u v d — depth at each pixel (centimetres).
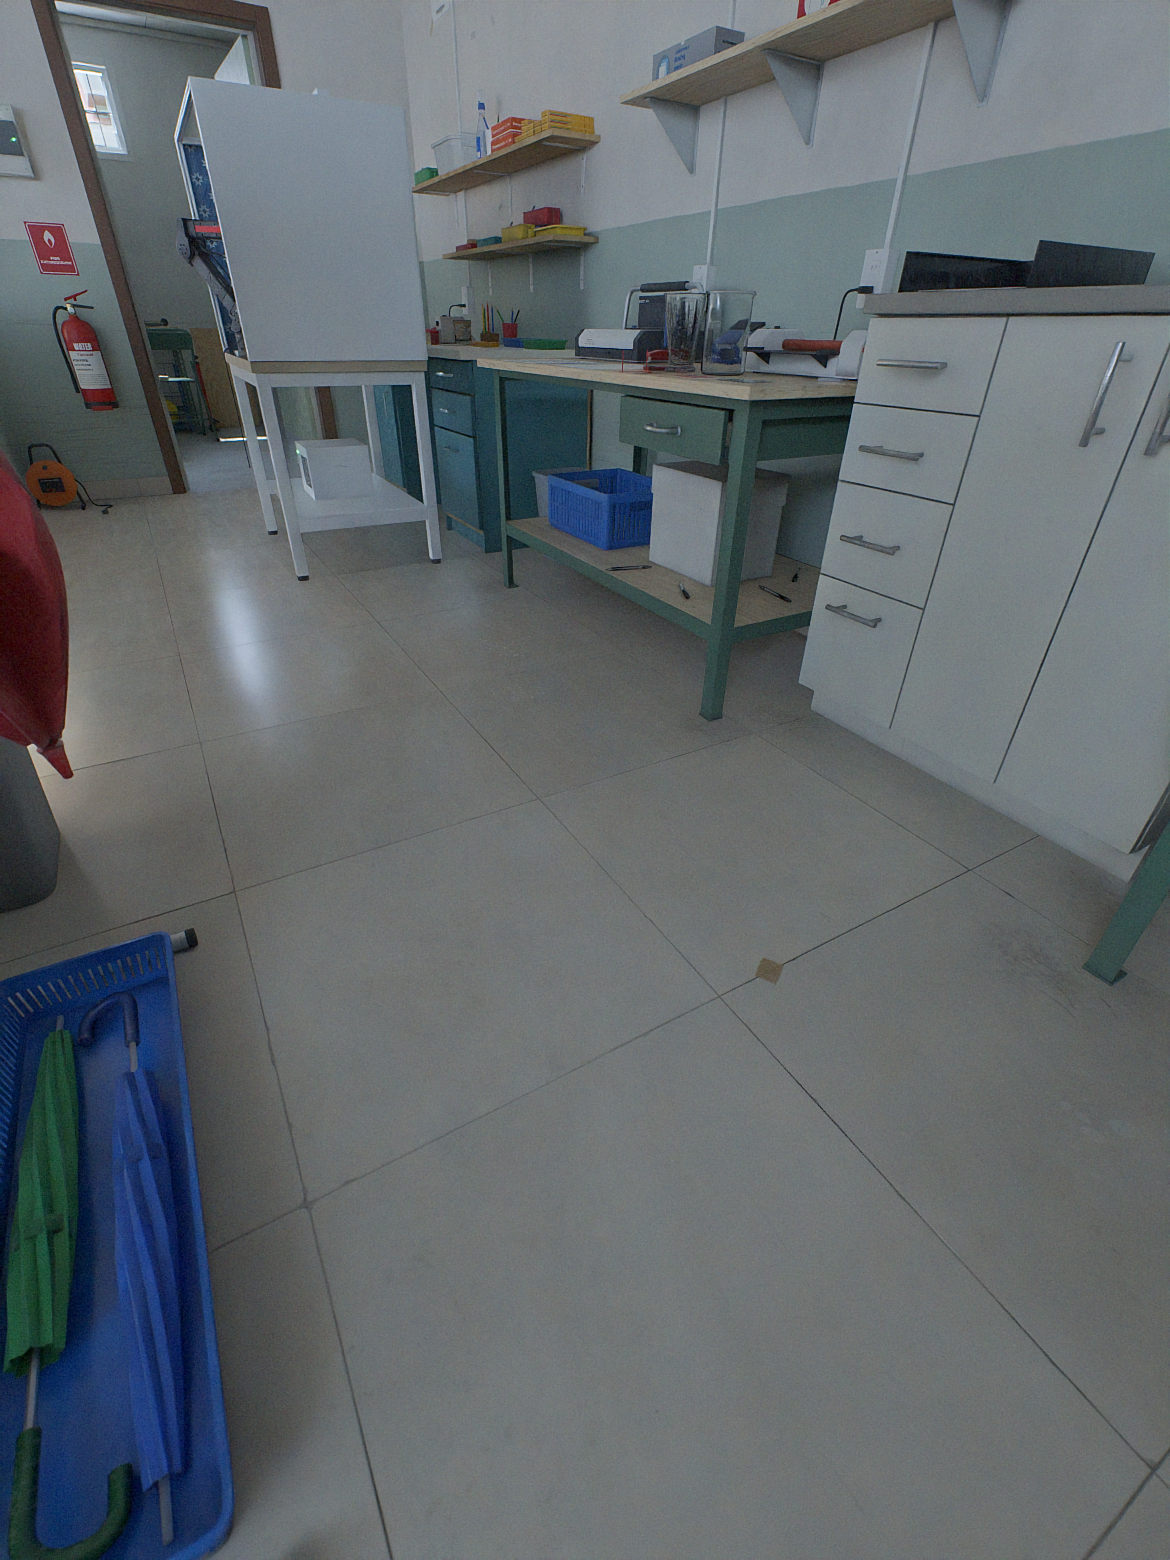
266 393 236.0
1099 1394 66.0
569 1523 58.5
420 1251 75.5
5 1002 95.3
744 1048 97.3
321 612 241.7
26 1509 55.4
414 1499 59.6
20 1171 77.7
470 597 257.1
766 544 196.2
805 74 174.2
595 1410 64.6
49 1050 91.7
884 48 161.3
